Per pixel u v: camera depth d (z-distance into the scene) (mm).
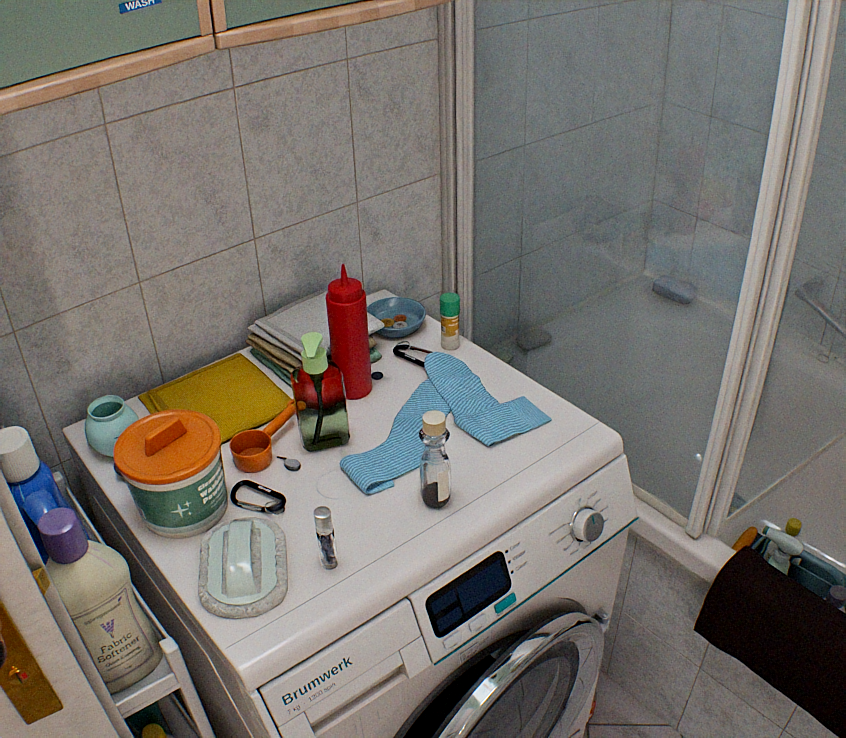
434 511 1036
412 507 1043
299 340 1239
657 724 1659
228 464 1115
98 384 1254
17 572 655
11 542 639
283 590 924
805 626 1200
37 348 1159
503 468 1097
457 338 1314
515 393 1227
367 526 1018
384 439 1151
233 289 1343
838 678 1158
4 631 666
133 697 929
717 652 1445
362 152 1386
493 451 1124
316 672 896
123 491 1073
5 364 1135
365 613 928
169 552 985
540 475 1083
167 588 985
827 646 1171
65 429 1180
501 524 1032
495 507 1039
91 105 1055
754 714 1424
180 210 1217
